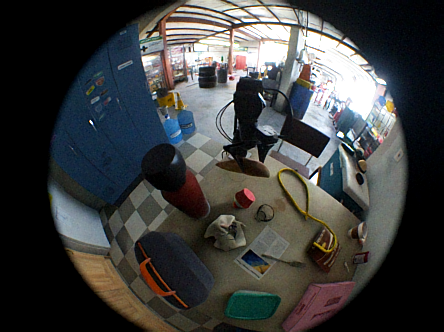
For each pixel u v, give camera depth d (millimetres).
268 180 464
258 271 265
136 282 498
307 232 330
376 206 228
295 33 584
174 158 140
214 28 2689
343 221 325
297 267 254
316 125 2260
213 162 1437
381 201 189
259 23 1846
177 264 180
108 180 746
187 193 196
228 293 216
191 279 162
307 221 356
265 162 518
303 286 194
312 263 249
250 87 227
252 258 294
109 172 735
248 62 7447
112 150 690
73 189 402
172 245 220
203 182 454
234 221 345
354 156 539
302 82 1588
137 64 411
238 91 238
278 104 2265
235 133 436
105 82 276
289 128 728
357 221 300
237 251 310
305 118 2396
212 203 406
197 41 4286
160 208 1073
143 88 642
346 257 206
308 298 129
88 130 359
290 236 330
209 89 3353
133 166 1013
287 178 471
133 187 1149
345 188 411
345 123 1763
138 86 585
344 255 218
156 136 1118
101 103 363
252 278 250
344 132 1887
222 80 3870
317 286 149
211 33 3441
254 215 382
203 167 1391
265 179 467
